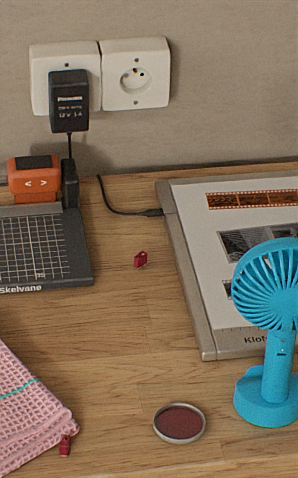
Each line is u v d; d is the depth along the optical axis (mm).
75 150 1752
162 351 1488
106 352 1485
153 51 1633
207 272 1569
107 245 1629
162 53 1636
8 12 1608
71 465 1356
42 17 1619
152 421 1406
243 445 1382
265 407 1385
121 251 1621
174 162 1790
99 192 1711
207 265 1579
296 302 1293
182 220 1643
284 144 1799
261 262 1276
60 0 1608
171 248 1627
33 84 1635
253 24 1672
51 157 1654
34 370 1461
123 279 1581
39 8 1611
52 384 1445
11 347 1488
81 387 1442
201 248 1603
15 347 1488
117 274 1588
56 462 1359
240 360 1480
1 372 1431
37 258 1582
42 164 1640
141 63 1640
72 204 1656
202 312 1515
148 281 1579
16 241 1606
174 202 1672
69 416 1382
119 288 1568
